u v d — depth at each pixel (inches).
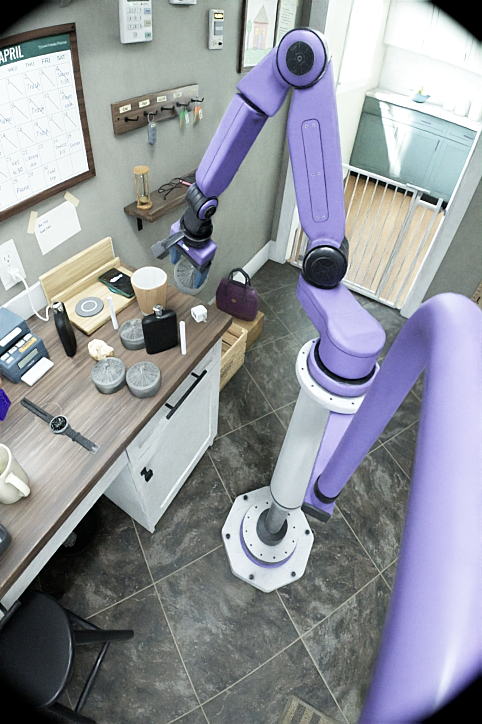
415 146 136.20
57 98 30.15
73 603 44.54
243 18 48.35
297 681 40.70
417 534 3.82
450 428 4.53
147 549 50.48
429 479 4.23
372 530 54.66
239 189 72.20
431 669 2.67
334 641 44.05
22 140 29.05
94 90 33.71
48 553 26.76
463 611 2.94
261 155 74.73
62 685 25.88
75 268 39.67
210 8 42.07
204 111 51.39
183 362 35.44
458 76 126.23
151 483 41.50
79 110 32.73
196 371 41.09
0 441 27.95
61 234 38.10
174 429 42.14
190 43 42.30
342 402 22.51
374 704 2.80
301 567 48.81
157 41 37.61
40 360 33.57
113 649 41.50
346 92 110.64
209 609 45.93
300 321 87.22
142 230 50.53
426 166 138.37
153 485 42.36
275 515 42.79
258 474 59.81
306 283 24.34
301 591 48.23
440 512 3.78
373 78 136.25
